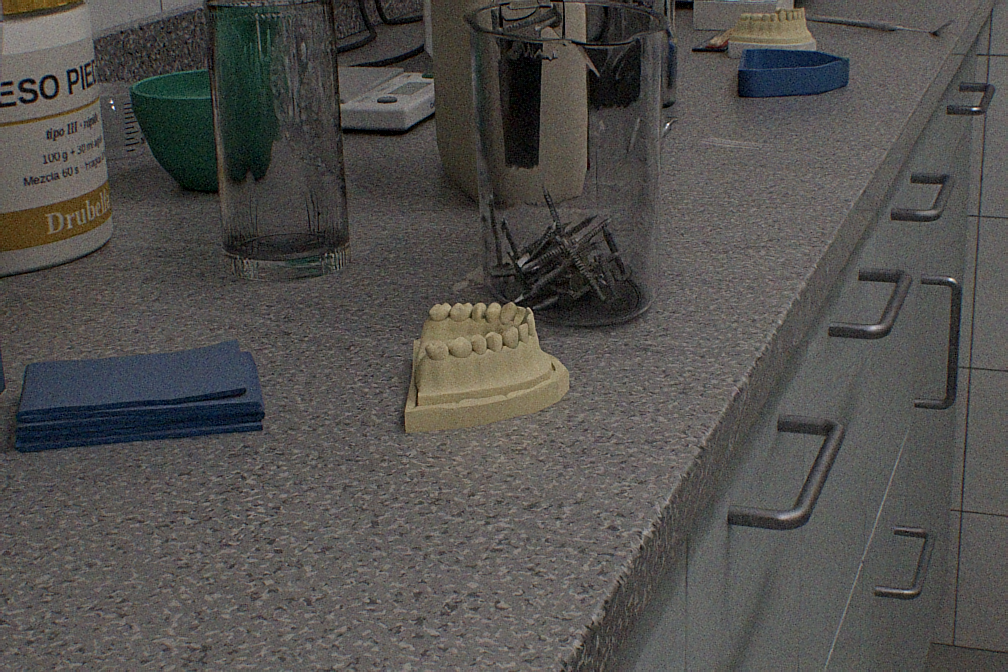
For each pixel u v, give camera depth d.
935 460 1.976
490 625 0.546
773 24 1.495
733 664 0.900
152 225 1.029
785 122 1.254
